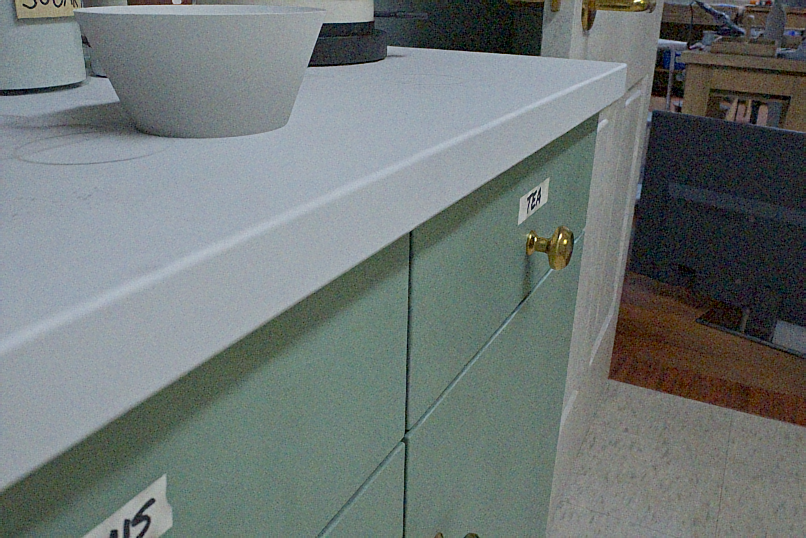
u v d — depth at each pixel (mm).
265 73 295
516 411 605
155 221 198
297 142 298
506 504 643
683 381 1841
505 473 614
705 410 1722
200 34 270
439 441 436
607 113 1127
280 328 252
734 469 1509
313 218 220
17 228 191
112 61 287
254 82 294
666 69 6884
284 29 287
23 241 181
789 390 1814
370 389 331
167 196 221
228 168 255
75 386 149
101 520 190
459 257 404
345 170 256
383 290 322
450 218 380
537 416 689
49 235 186
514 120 381
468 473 508
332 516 320
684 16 6525
